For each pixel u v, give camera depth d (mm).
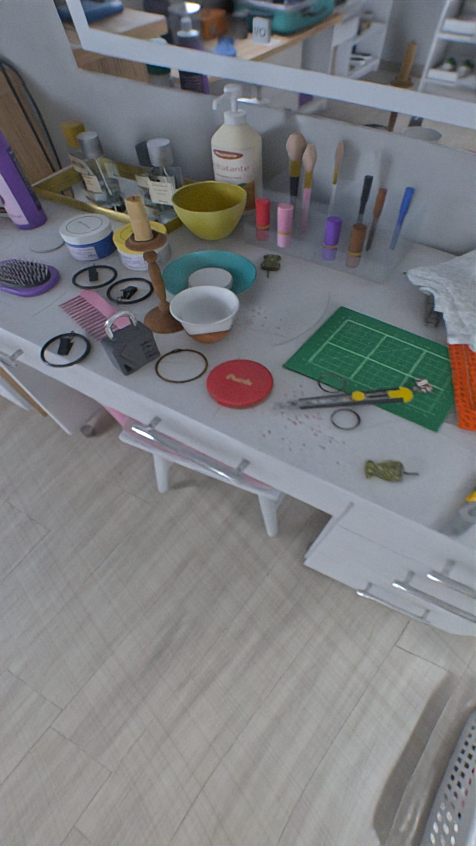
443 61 394
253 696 929
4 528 1139
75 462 1246
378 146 524
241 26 452
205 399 471
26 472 1229
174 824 803
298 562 1099
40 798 825
